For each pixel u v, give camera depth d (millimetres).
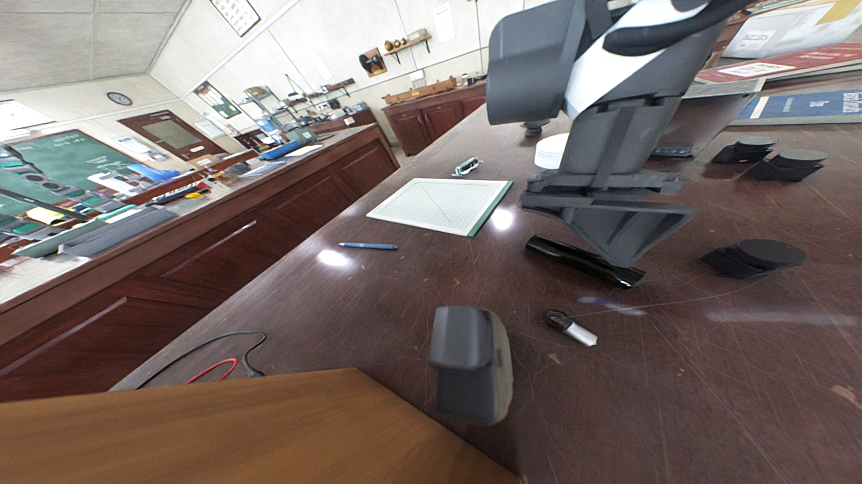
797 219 208
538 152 404
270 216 1160
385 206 450
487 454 139
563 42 109
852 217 196
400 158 3337
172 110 5222
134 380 263
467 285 246
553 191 164
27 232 1368
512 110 141
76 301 707
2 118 3684
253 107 4533
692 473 115
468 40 2198
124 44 3437
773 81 453
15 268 897
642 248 147
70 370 738
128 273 785
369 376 196
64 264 752
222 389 100
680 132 307
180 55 3908
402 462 99
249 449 76
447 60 2431
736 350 147
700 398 135
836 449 109
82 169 4406
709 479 112
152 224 862
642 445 126
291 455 80
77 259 760
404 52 2517
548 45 111
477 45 2209
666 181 120
